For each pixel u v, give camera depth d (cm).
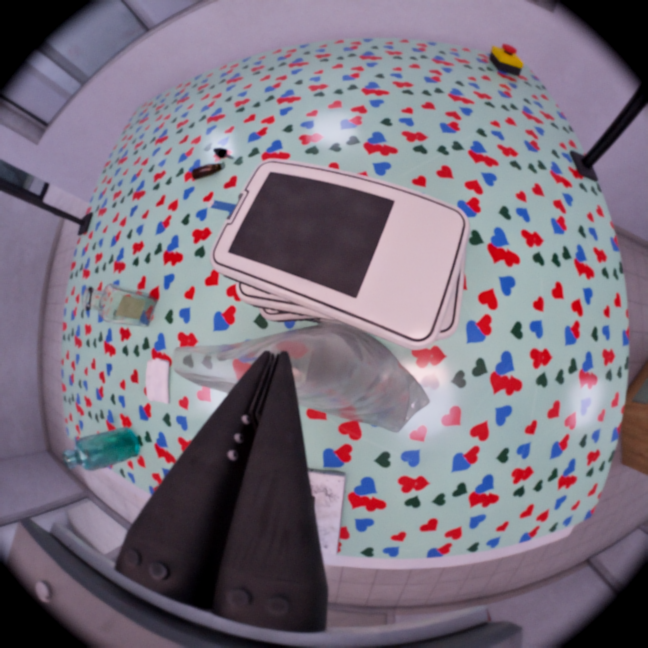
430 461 29.6
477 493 27.6
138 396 39.2
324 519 30.1
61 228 196.3
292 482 5.5
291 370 10.0
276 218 19.5
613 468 74.4
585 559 61.9
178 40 34.1
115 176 49.0
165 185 42.9
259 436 6.9
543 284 28.5
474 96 32.4
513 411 28.0
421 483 29.5
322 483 30.7
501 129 31.0
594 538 65.3
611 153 41.0
